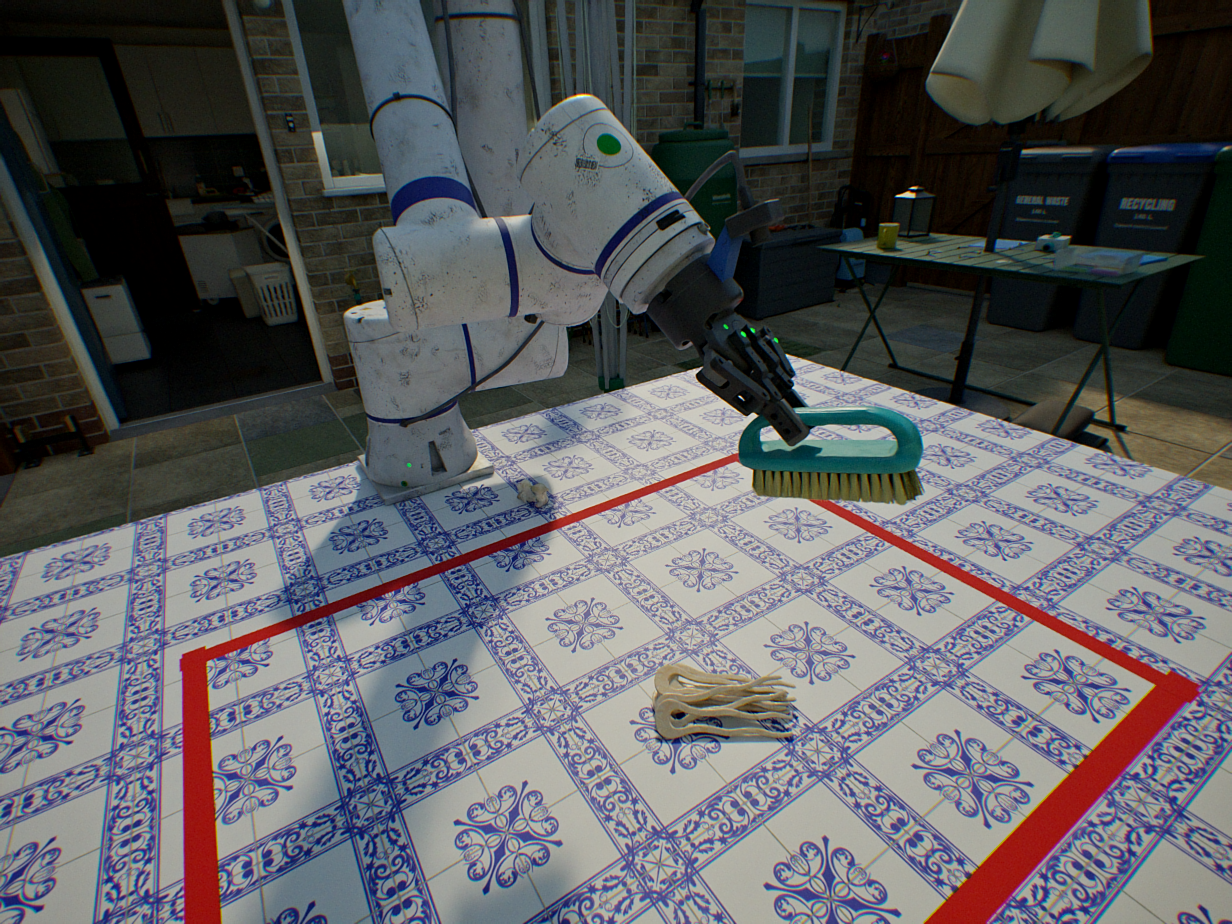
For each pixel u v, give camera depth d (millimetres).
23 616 827
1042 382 3301
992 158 4549
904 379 3441
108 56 4772
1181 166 3248
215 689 695
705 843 517
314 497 1078
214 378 4075
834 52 5011
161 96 5940
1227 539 846
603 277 544
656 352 4103
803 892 480
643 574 841
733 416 1299
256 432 3226
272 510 1045
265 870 515
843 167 5405
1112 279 2103
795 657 695
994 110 2359
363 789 576
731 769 576
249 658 736
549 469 1128
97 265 5204
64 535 2406
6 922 489
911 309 4745
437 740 620
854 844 510
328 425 3262
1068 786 545
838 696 644
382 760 603
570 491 1053
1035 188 3828
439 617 784
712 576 830
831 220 5410
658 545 900
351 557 911
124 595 857
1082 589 771
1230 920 449
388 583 851
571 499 1029
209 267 5729
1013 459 1075
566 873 501
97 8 5163
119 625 801
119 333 4266
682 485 1052
